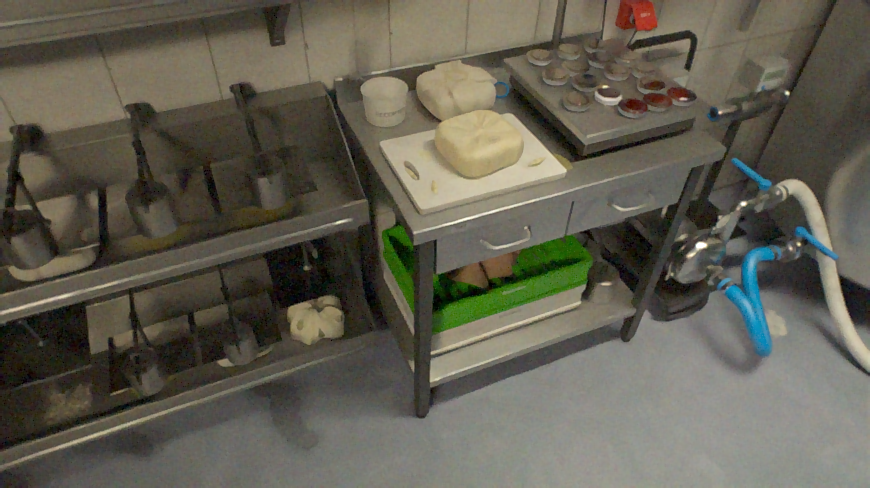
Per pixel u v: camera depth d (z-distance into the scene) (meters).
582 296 2.123
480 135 1.479
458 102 1.624
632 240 2.391
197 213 1.451
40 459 1.865
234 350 1.690
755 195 2.030
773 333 2.266
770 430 1.972
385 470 1.855
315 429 1.952
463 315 1.845
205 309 1.931
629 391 2.073
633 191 1.620
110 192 1.508
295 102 1.625
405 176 1.468
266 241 1.465
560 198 1.471
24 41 1.002
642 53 2.125
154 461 1.866
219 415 1.984
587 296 2.102
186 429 1.946
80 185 1.538
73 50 1.403
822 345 2.228
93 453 1.882
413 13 1.681
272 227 1.468
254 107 1.594
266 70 1.620
